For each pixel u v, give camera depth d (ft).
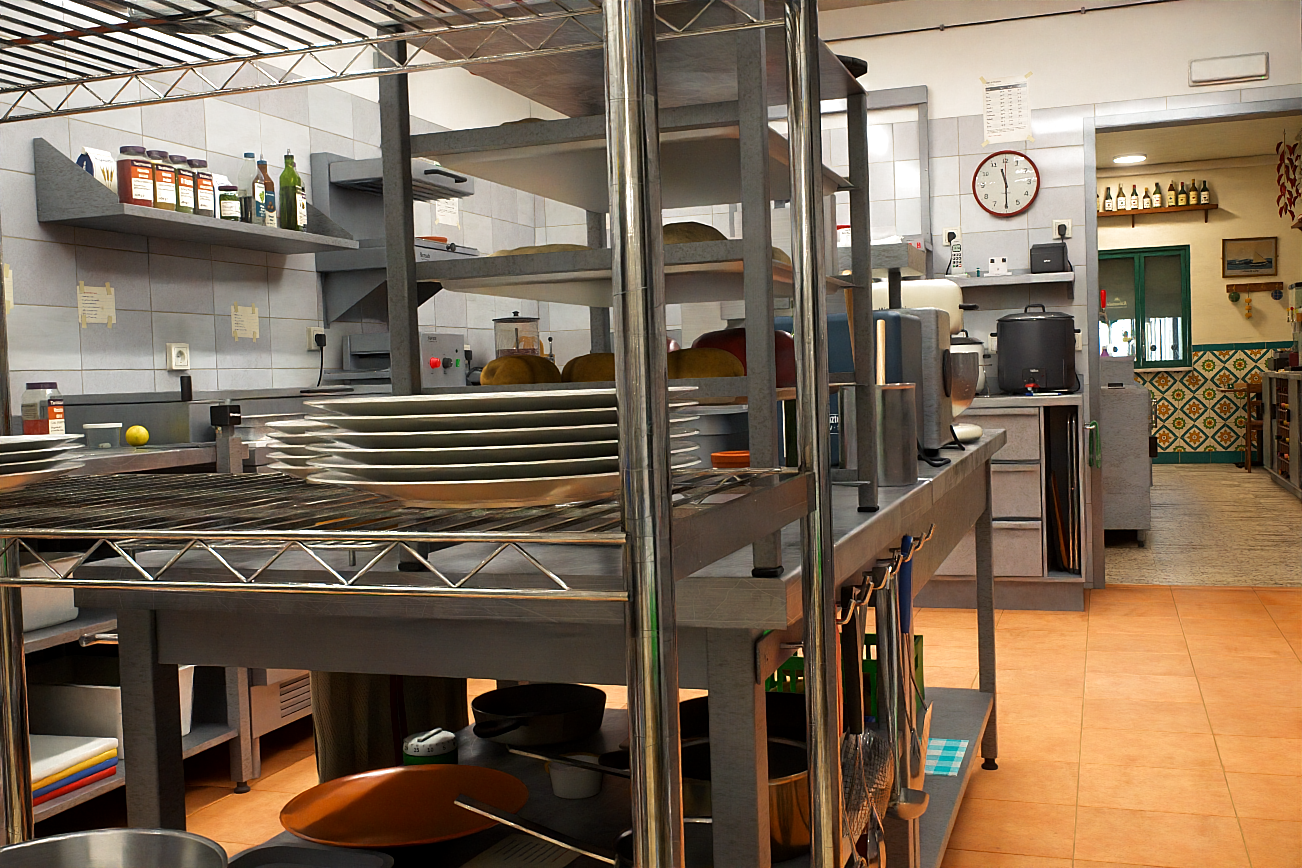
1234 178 40.997
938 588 18.220
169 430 11.250
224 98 14.288
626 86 1.921
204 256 13.915
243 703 10.916
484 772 5.206
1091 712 12.518
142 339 12.992
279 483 3.234
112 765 9.675
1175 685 13.442
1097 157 39.840
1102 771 10.703
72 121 12.165
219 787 11.110
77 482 3.614
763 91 3.320
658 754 1.960
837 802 3.134
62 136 12.046
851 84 4.595
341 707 5.518
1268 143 38.344
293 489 3.137
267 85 3.615
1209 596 18.398
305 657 3.936
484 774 5.193
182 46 13.649
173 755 4.184
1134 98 18.840
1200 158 40.759
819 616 3.107
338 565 3.861
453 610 3.639
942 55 19.696
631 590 1.960
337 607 3.763
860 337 4.784
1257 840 9.054
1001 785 10.437
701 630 3.517
